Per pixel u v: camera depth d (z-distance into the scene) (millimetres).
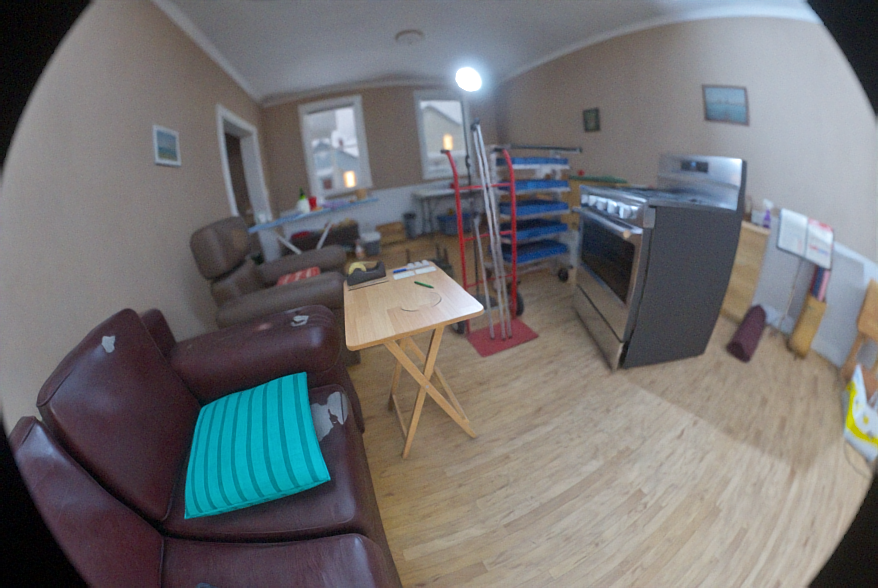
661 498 595
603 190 1215
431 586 498
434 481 868
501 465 903
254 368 703
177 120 937
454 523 705
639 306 1105
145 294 755
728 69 844
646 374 1176
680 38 1066
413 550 618
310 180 3665
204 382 640
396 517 734
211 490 323
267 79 2169
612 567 442
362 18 1541
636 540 496
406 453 954
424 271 997
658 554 414
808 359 705
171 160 946
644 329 1112
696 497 528
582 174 2917
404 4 1432
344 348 1373
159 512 242
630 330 1124
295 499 423
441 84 3744
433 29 1965
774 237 1061
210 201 1522
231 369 675
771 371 831
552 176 2094
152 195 813
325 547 337
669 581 305
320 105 3231
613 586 380
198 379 630
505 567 538
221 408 531
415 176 4277
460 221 1411
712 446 678
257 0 797
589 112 2525
